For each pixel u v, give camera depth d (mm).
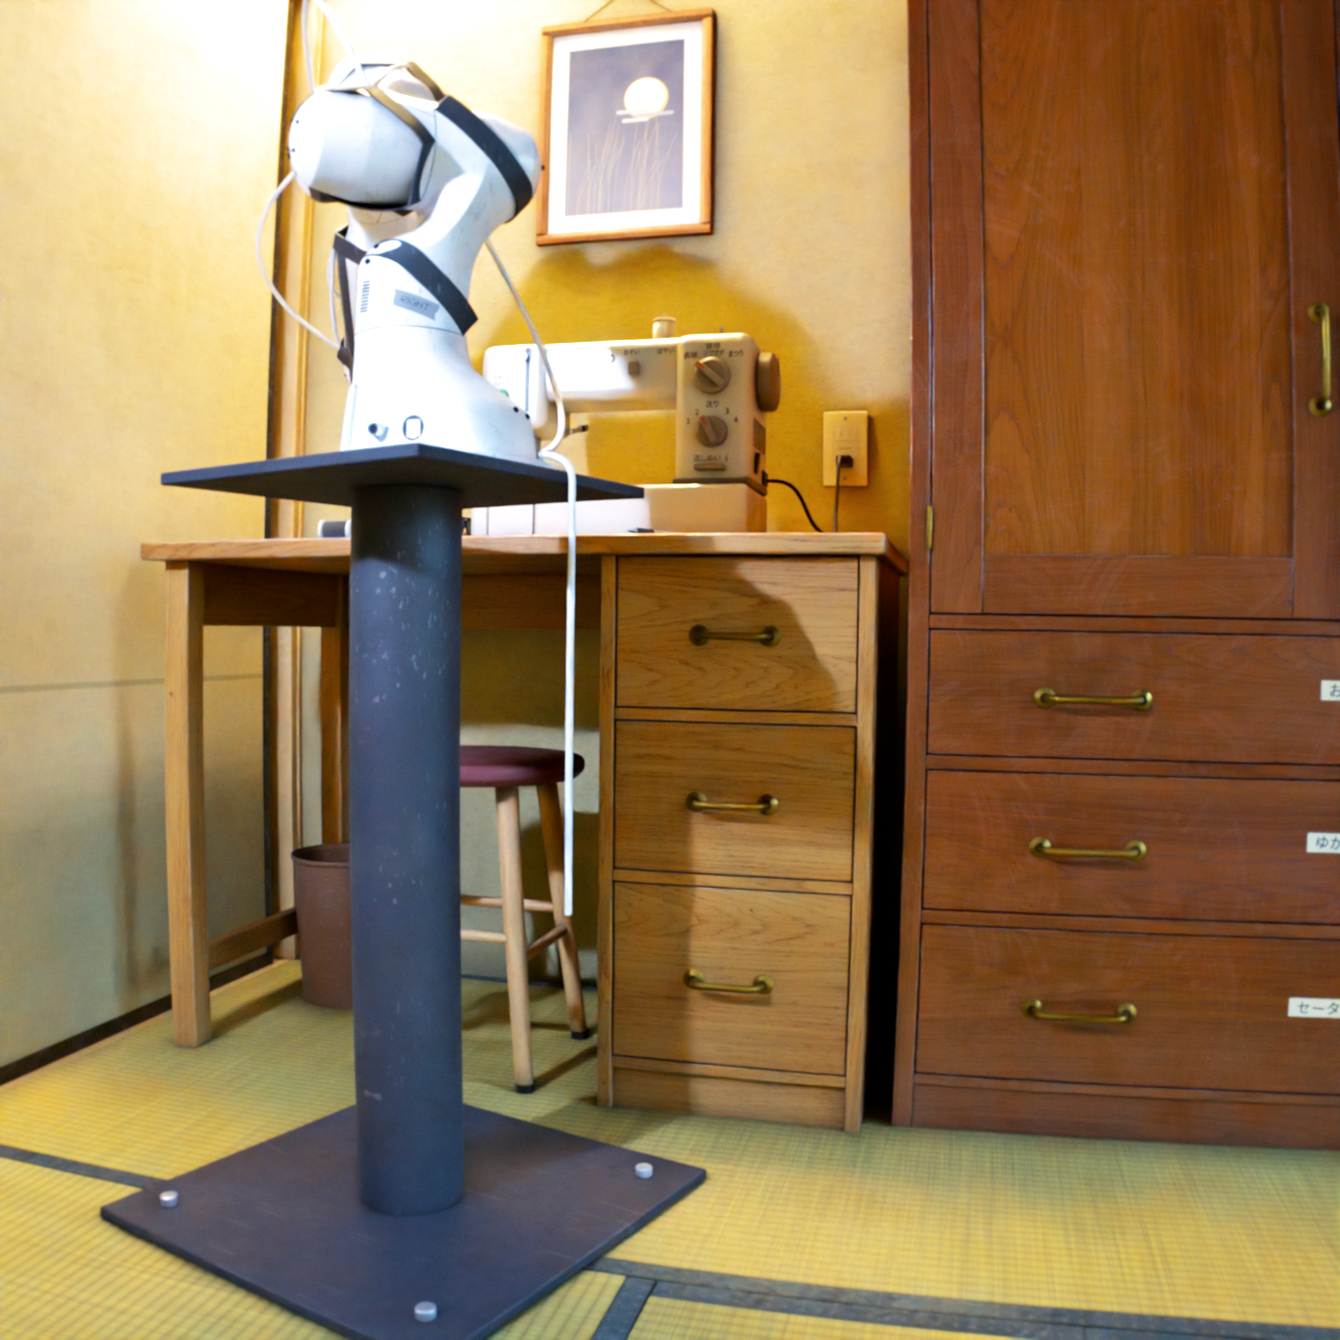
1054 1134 1398
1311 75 1282
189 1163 1277
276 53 2012
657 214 1959
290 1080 1549
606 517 1620
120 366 1677
